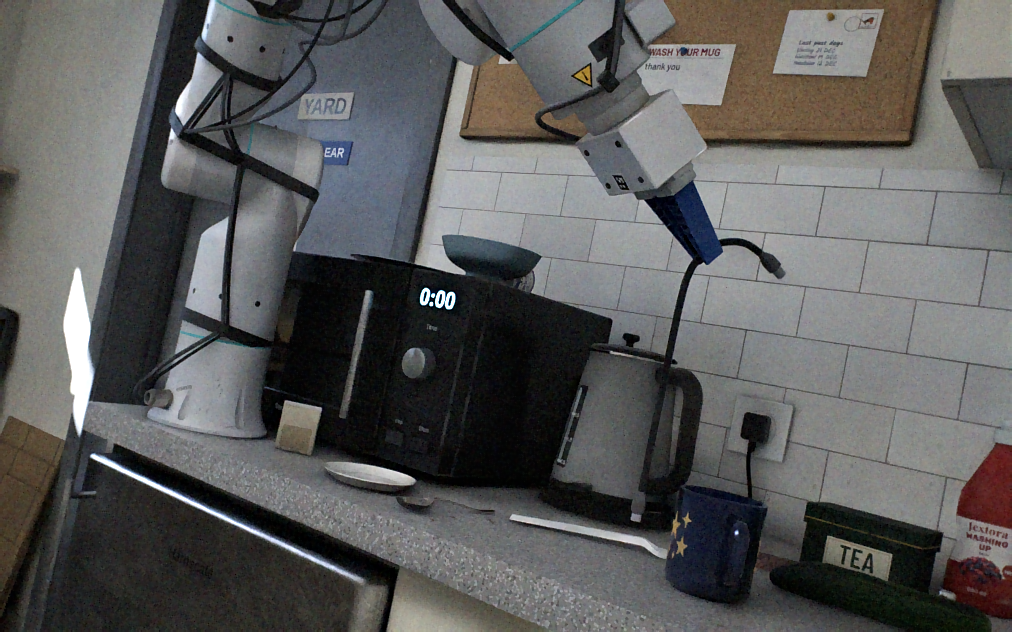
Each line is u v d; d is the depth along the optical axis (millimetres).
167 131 2412
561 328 1247
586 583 743
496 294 1115
